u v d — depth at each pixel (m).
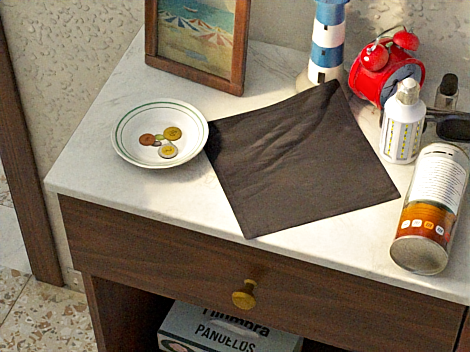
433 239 1.128
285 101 1.353
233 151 1.302
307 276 1.251
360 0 1.335
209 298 1.365
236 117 1.343
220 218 1.232
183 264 1.326
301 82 1.358
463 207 1.238
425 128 1.302
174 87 1.384
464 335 1.228
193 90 1.380
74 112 1.714
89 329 2.074
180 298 1.390
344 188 1.259
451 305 1.193
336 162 1.288
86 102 1.684
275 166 1.285
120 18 1.513
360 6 1.342
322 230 1.218
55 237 2.026
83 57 1.605
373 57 1.268
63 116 1.733
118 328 1.653
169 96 1.373
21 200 1.946
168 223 1.270
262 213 1.235
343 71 1.339
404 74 1.318
